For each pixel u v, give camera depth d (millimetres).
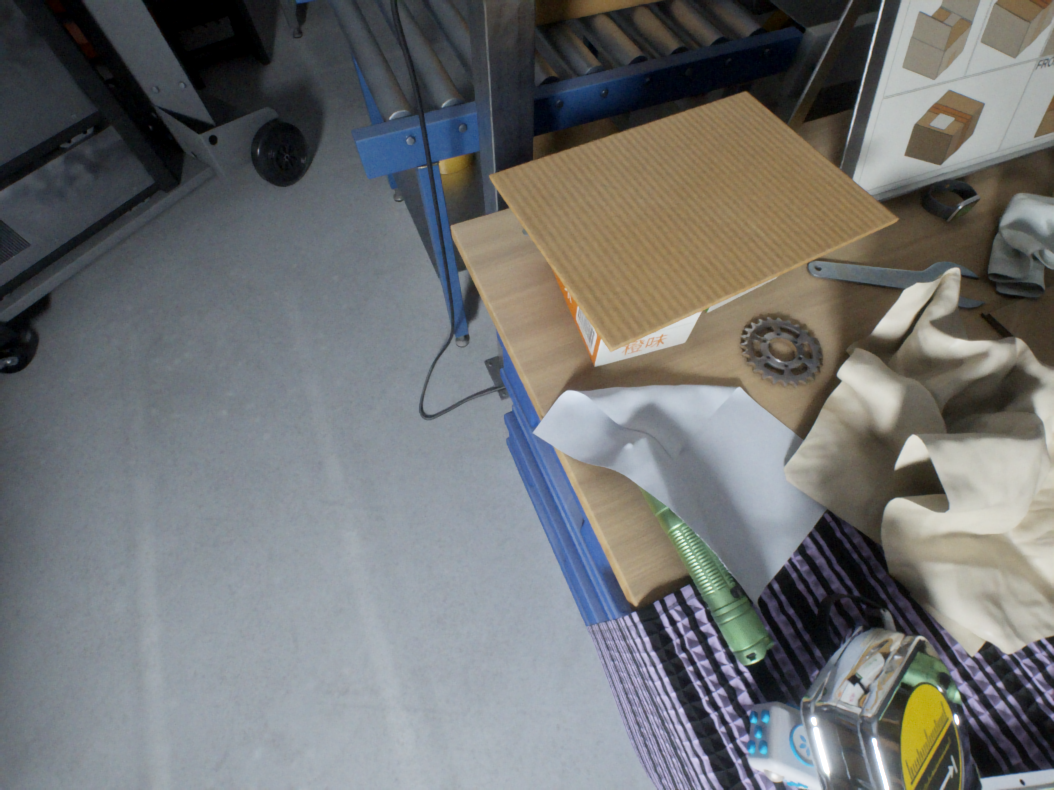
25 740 858
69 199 1147
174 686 903
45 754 850
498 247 478
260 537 1033
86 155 1136
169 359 1232
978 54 457
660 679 311
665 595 331
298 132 1466
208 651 931
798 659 313
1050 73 503
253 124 1387
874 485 361
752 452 382
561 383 408
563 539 775
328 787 839
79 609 959
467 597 988
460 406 1192
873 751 219
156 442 1126
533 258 473
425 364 1246
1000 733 297
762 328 438
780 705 273
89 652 924
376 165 758
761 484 370
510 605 983
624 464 348
